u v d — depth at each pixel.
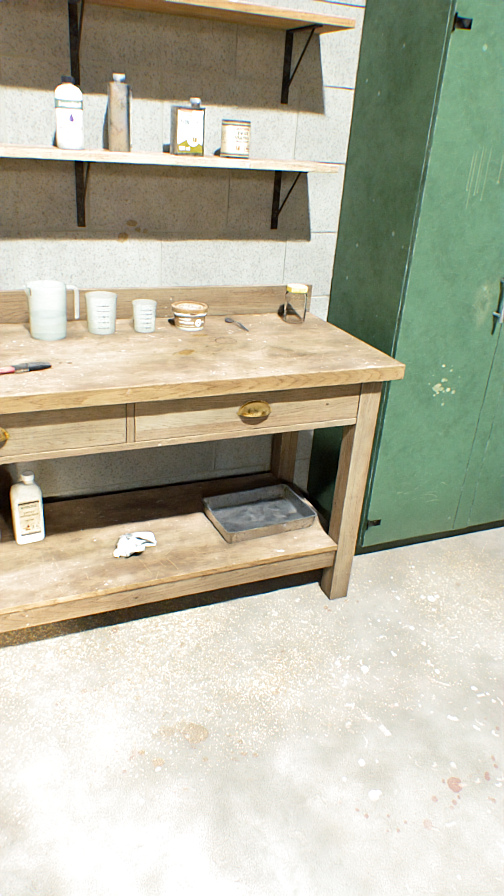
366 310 2.268
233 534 2.154
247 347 1.987
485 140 1.936
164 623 2.146
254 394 1.834
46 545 2.098
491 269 2.147
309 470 2.793
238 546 2.165
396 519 2.479
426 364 2.213
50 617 1.902
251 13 1.774
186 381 1.692
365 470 2.109
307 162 2.097
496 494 2.638
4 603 1.839
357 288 2.303
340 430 2.520
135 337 2.002
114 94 1.805
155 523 2.255
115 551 2.077
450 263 2.075
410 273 2.034
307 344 2.057
